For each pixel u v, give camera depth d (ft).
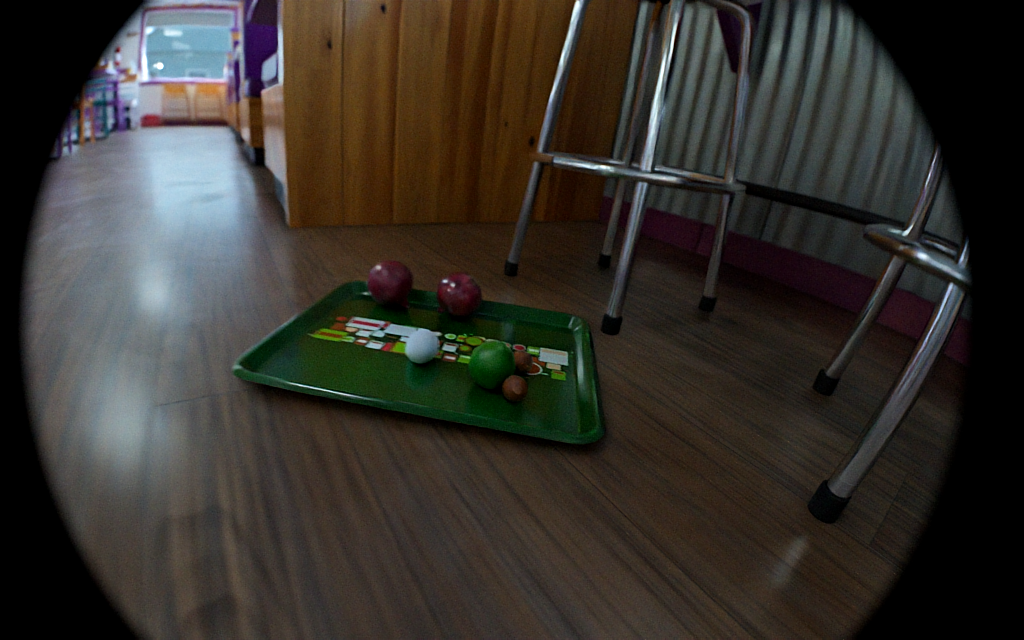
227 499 1.030
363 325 2.005
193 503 0.997
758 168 3.714
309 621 0.791
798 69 3.253
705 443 1.480
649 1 2.540
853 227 3.149
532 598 0.904
